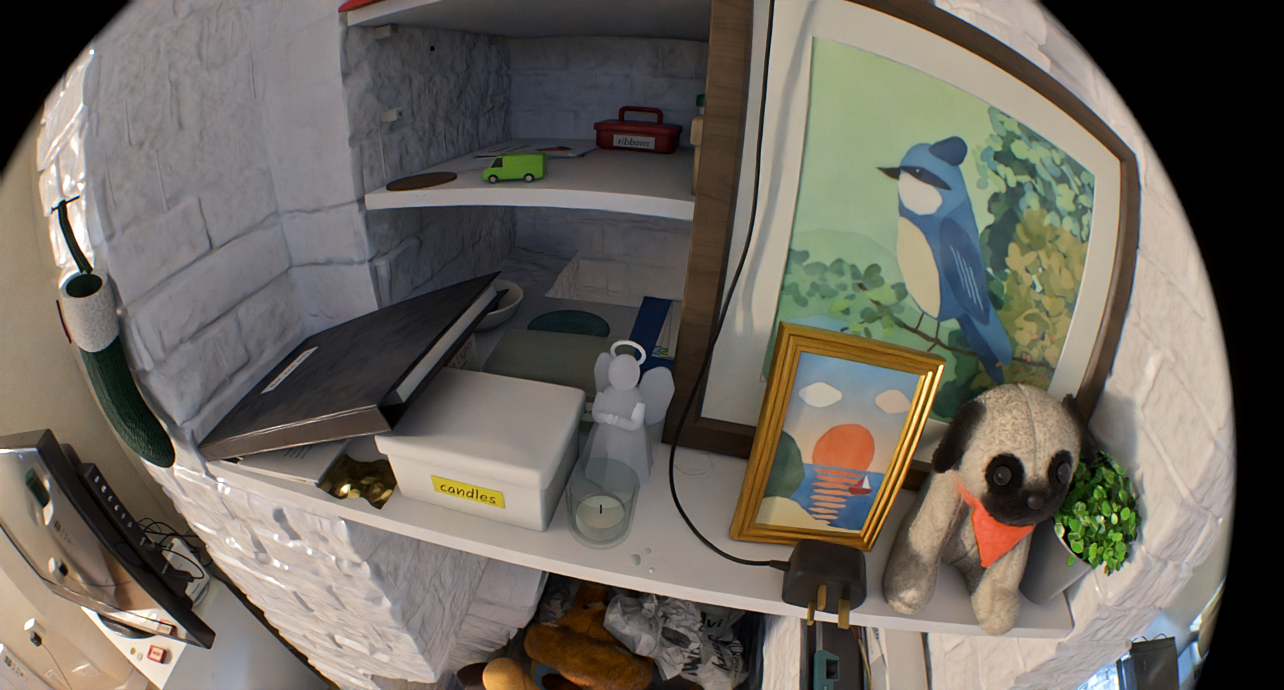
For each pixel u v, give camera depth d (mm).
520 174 415
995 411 254
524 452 341
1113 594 230
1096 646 284
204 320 391
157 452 372
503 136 714
